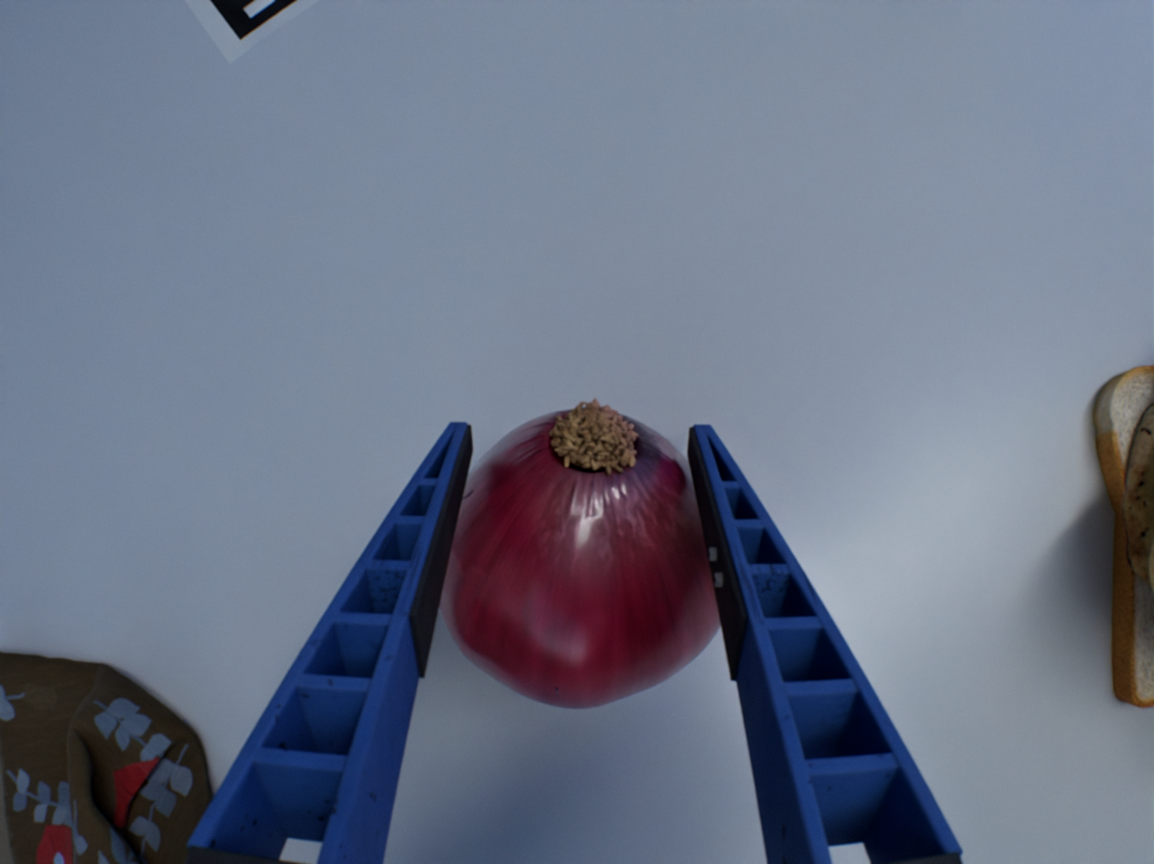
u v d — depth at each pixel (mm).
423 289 266
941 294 244
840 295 248
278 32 308
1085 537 220
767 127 267
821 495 234
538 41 287
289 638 242
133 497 261
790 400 242
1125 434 213
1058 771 203
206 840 77
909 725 214
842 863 206
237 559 250
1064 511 223
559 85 281
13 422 277
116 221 293
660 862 213
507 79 284
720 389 245
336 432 257
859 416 238
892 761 90
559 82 281
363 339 264
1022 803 202
